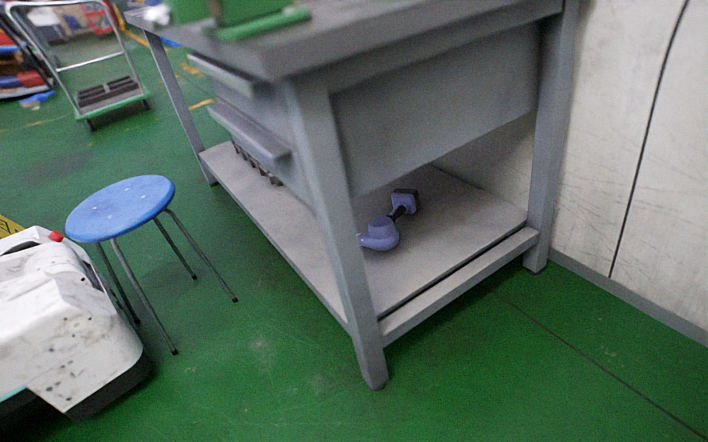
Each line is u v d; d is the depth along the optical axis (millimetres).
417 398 978
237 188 1570
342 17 560
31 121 3750
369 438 917
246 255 1538
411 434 910
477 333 1101
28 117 3890
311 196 695
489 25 701
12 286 926
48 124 3576
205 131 2704
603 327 1052
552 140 959
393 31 561
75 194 2239
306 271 1117
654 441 817
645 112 841
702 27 708
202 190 2023
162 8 532
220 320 1285
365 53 590
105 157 2630
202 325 1279
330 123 601
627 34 801
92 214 1047
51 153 2899
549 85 897
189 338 1243
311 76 553
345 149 699
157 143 2670
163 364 1175
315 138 598
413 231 1187
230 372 1120
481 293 1212
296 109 569
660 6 738
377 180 772
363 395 1005
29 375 883
